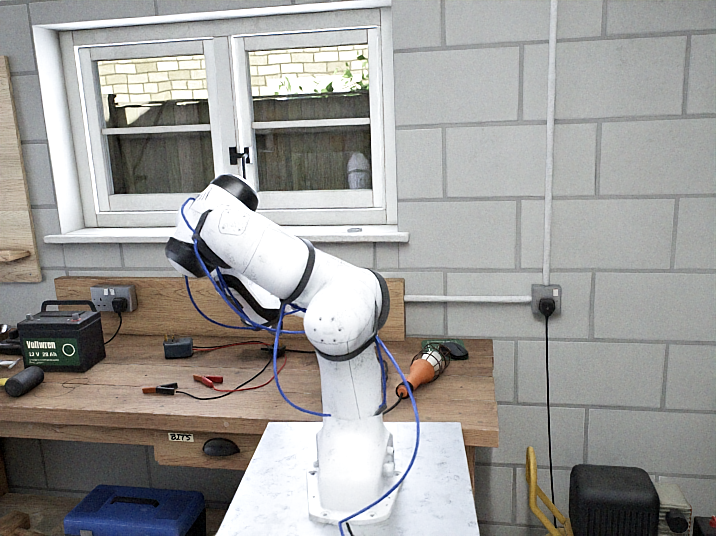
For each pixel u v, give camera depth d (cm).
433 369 166.1
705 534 178.9
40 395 171.9
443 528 102.9
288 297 112.8
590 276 192.4
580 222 189.3
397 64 188.6
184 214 118.0
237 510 110.0
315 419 151.4
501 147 188.6
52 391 174.2
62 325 184.1
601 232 188.9
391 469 110.7
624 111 180.2
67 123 225.5
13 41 209.2
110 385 177.3
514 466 211.1
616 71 178.2
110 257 220.8
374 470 108.1
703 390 193.9
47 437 175.2
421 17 184.4
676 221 184.5
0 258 214.8
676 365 193.7
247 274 111.0
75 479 245.4
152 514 199.2
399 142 193.7
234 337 213.3
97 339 194.1
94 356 192.3
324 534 102.6
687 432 197.9
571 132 184.1
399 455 126.0
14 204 220.5
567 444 205.9
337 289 104.0
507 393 205.6
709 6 170.5
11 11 206.9
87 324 188.5
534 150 187.1
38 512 233.4
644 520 176.3
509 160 189.0
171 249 117.7
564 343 198.4
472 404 156.0
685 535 178.6
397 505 109.6
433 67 186.9
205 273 119.6
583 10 176.4
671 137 179.6
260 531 104.0
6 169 218.0
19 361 198.7
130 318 219.2
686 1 171.2
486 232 195.1
